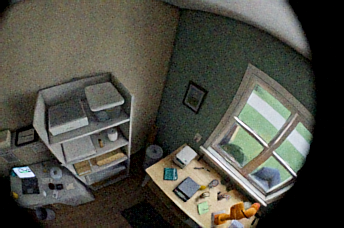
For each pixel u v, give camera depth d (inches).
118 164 54.86
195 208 28.99
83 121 28.25
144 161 69.41
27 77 20.82
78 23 24.11
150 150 64.64
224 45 32.10
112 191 56.91
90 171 37.56
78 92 35.22
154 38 42.66
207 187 37.23
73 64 30.08
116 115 34.69
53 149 22.86
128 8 29.86
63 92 31.48
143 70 48.62
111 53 36.26
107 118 33.07
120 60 39.81
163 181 40.57
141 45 41.28
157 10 35.64
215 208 27.16
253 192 24.16
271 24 11.05
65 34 23.50
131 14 31.78
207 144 47.24
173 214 46.32
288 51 12.89
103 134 42.37
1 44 9.59
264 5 7.24
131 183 64.64
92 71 35.55
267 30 15.54
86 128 28.55
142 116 65.77
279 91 18.60
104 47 33.59
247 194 26.90
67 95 32.96
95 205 44.91
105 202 48.81
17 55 15.44
